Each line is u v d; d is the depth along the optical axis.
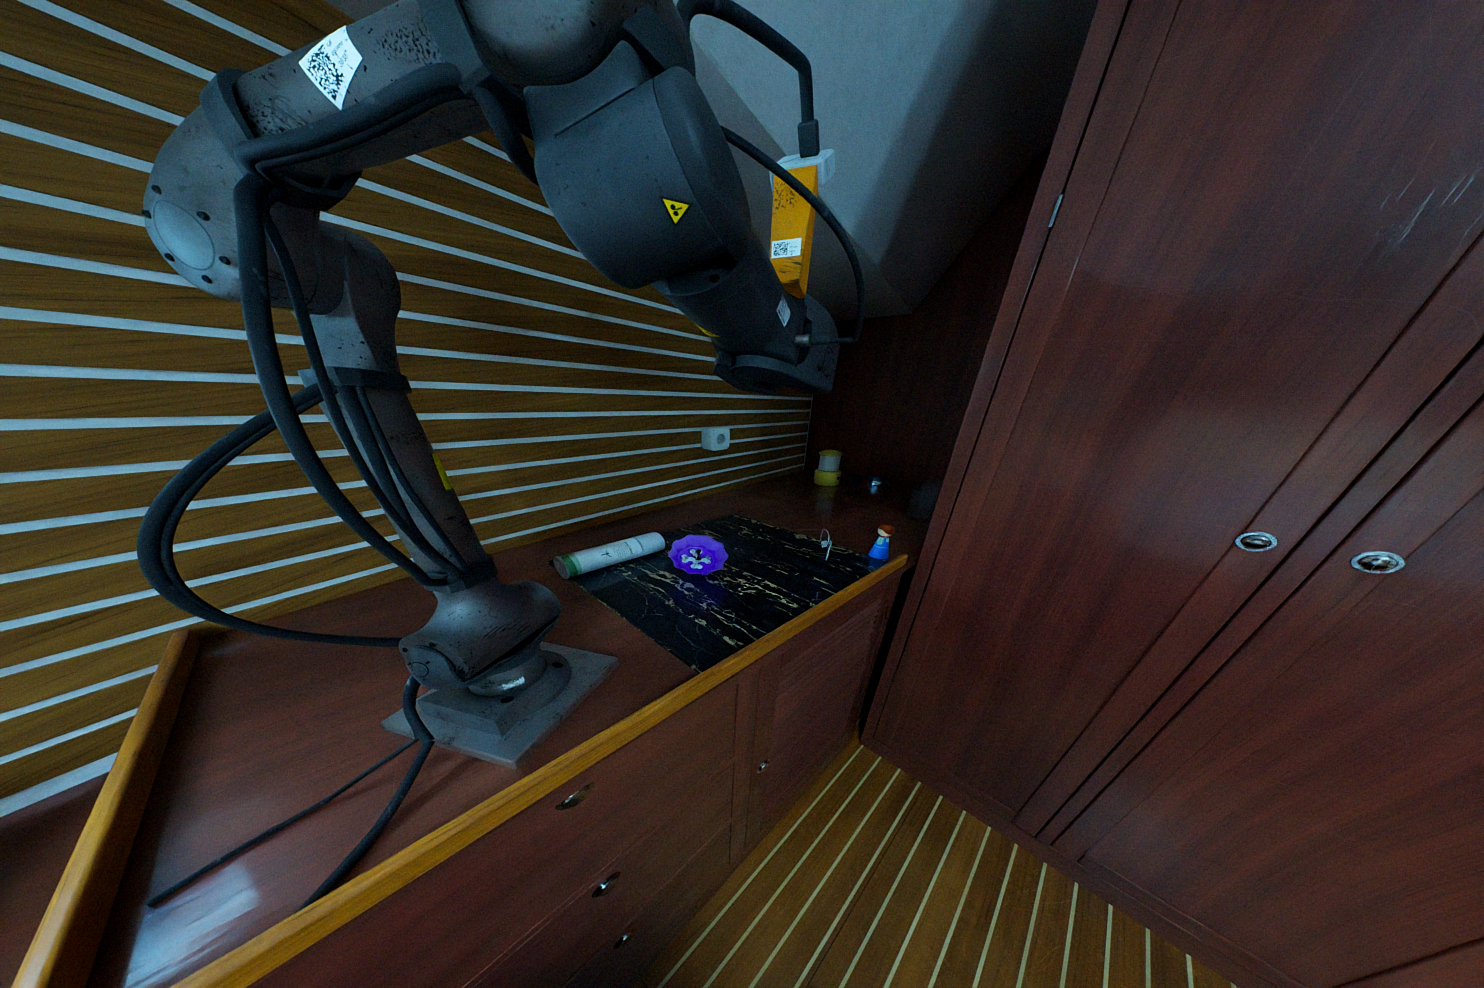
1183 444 0.491
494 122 0.145
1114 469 0.543
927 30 0.538
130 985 0.201
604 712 0.383
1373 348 0.384
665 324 0.875
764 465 1.426
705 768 0.512
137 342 0.376
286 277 0.175
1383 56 0.335
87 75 0.324
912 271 1.022
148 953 0.212
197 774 0.308
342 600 0.557
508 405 0.671
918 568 0.792
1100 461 0.550
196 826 0.273
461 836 0.260
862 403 1.430
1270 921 0.605
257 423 0.212
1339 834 0.520
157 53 0.347
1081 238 0.485
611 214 0.153
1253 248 0.409
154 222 0.189
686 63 0.150
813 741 0.845
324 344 0.240
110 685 0.422
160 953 0.213
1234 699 0.539
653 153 0.138
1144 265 0.462
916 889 0.780
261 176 0.168
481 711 0.336
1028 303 0.540
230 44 0.372
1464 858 0.456
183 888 0.240
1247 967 0.645
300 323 0.178
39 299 0.333
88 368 0.361
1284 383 0.426
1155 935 0.726
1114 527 0.565
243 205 0.162
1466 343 0.351
